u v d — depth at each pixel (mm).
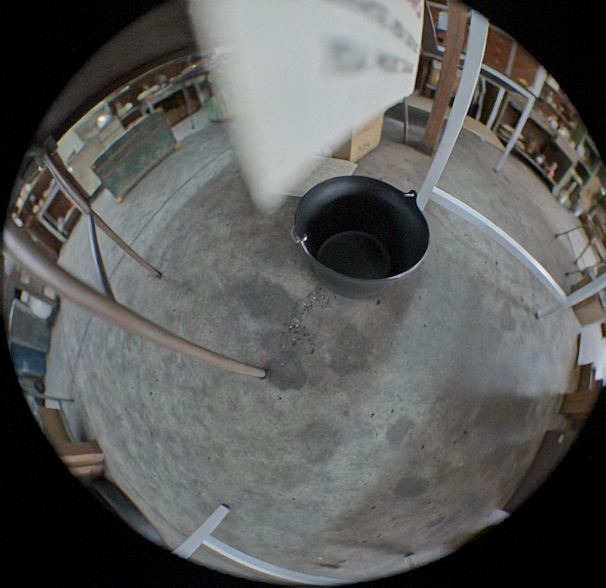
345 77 52
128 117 1307
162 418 402
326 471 343
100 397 385
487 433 299
